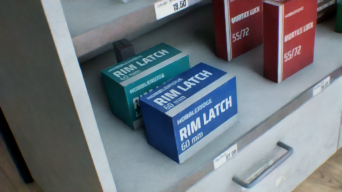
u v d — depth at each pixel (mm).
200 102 664
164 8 547
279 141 802
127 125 795
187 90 686
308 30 836
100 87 926
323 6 1026
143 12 527
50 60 479
